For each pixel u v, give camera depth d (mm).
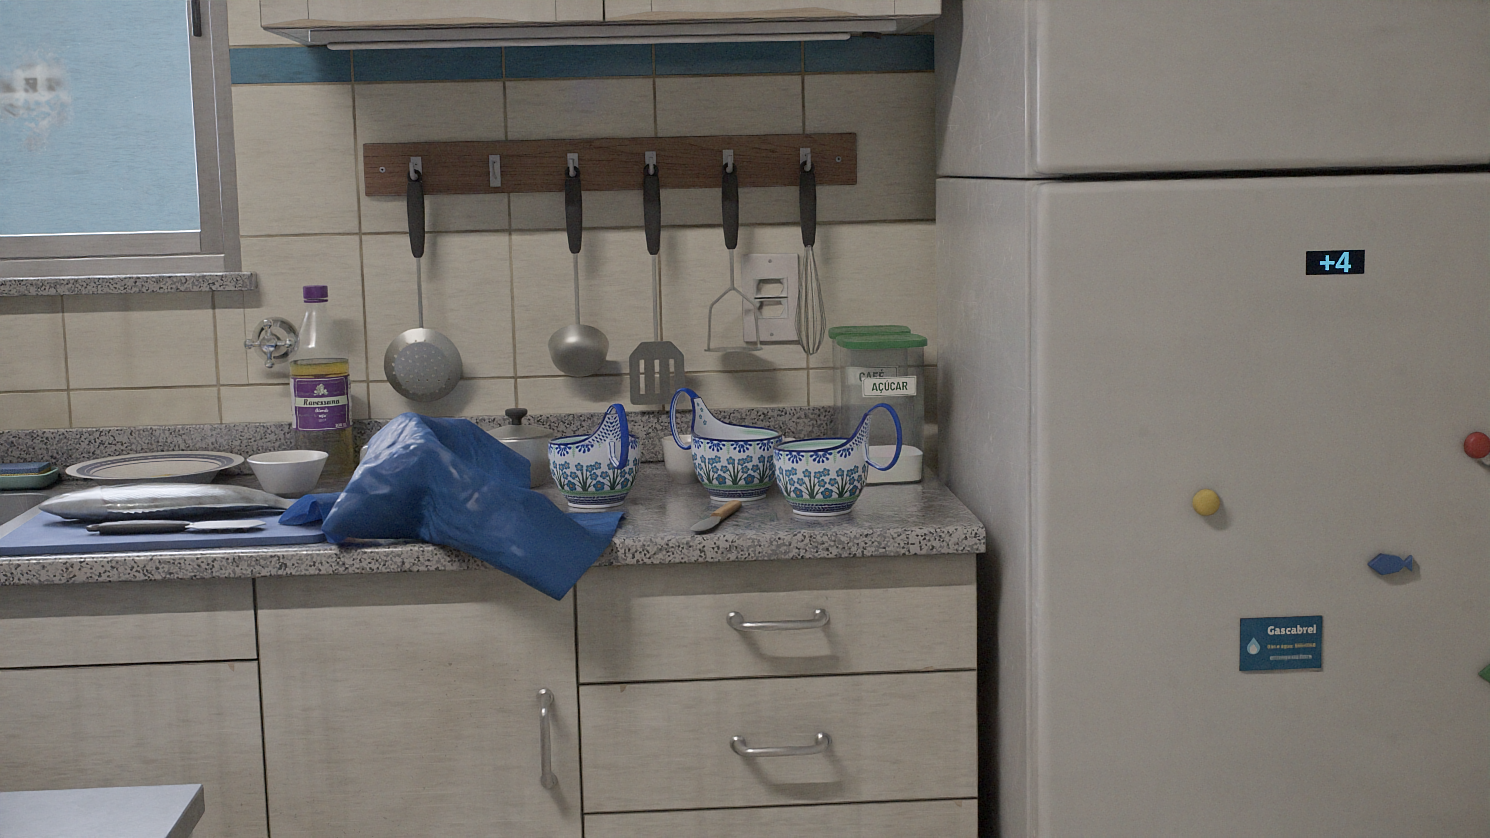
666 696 2117
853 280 2584
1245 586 1940
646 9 2221
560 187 2534
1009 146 2015
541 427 2572
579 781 2125
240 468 2557
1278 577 1940
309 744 2102
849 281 2584
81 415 2551
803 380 2598
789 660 2119
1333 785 1974
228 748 2098
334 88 2512
